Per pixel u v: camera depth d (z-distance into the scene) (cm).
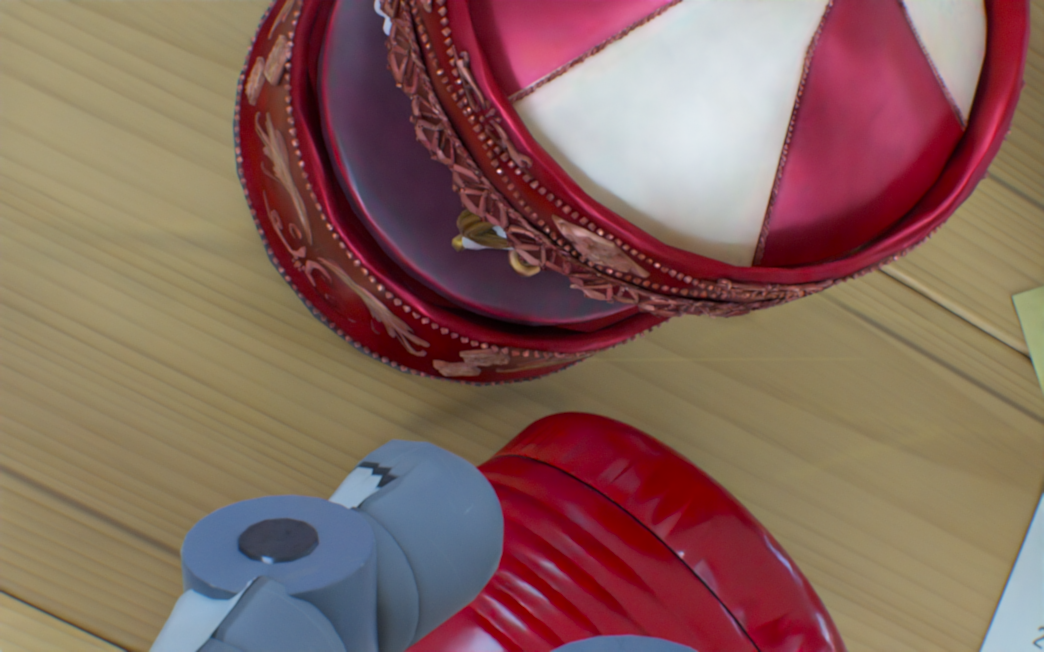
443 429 43.3
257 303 42.3
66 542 40.1
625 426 37.7
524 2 31.7
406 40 32.8
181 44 42.5
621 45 31.5
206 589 19.8
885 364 47.6
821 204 33.1
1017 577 47.9
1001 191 49.6
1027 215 49.8
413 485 21.5
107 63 41.9
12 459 39.9
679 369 45.6
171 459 41.1
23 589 39.6
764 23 31.2
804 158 32.5
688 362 45.7
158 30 42.4
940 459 47.7
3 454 39.9
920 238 33.5
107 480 40.6
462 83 31.6
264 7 43.3
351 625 20.1
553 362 41.9
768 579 36.0
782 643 35.9
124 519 40.6
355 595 20.0
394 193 39.4
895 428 47.4
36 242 40.8
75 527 40.2
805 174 32.7
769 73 31.7
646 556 35.6
